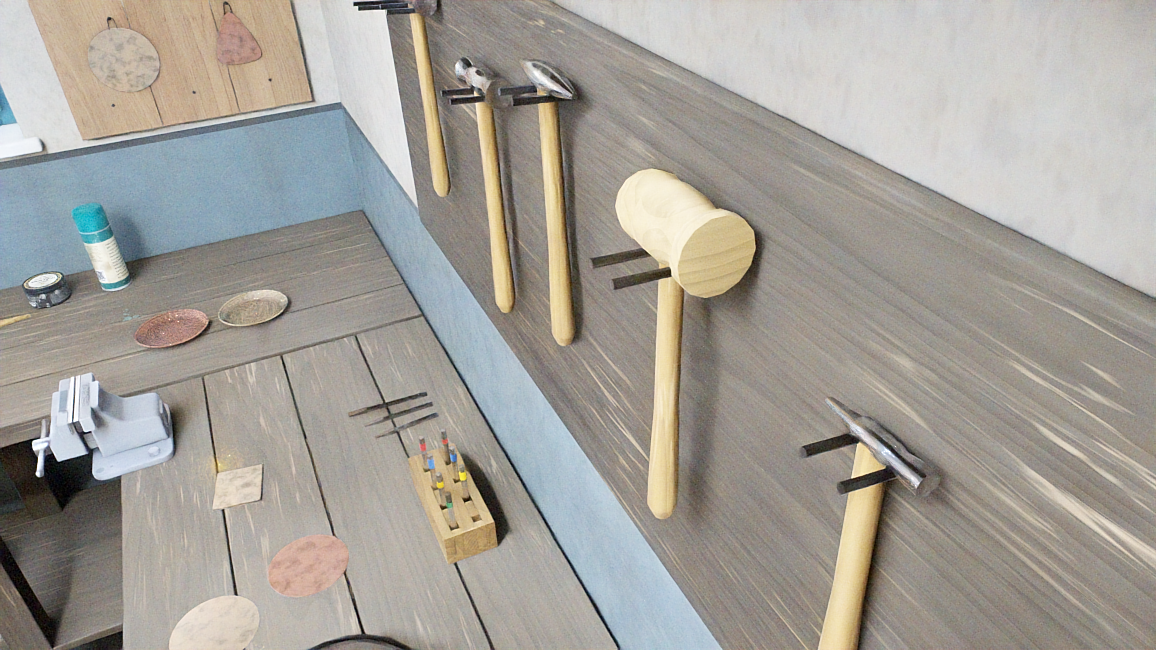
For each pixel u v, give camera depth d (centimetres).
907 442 46.5
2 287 208.8
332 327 186.9
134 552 135.4
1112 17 32.5
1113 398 34.2
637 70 63.3
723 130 54.8
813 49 48.2
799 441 56.5
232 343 183.6
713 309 62.4
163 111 202.6
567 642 117.5
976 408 41.1
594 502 110.4
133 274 211.2
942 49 40.0
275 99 211.6
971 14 38.1
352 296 197.6
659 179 57.2
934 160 42.3
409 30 123.8
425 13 104.1
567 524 125.9
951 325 41.1
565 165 81.8
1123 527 35.5
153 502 144.5
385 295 197.1
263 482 147.1
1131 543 35.3
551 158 77.9
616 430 88.7
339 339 182.9
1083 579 38.1
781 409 57.5
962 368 41.2
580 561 124.8
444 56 110.5
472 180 114.4
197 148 211.7
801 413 55.4
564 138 80.1
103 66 192.7
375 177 202.3
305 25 208.3
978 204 40.5
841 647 54.3
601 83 69.5
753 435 62.0
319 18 208.9
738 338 60.2
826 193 47.0
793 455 57.7
